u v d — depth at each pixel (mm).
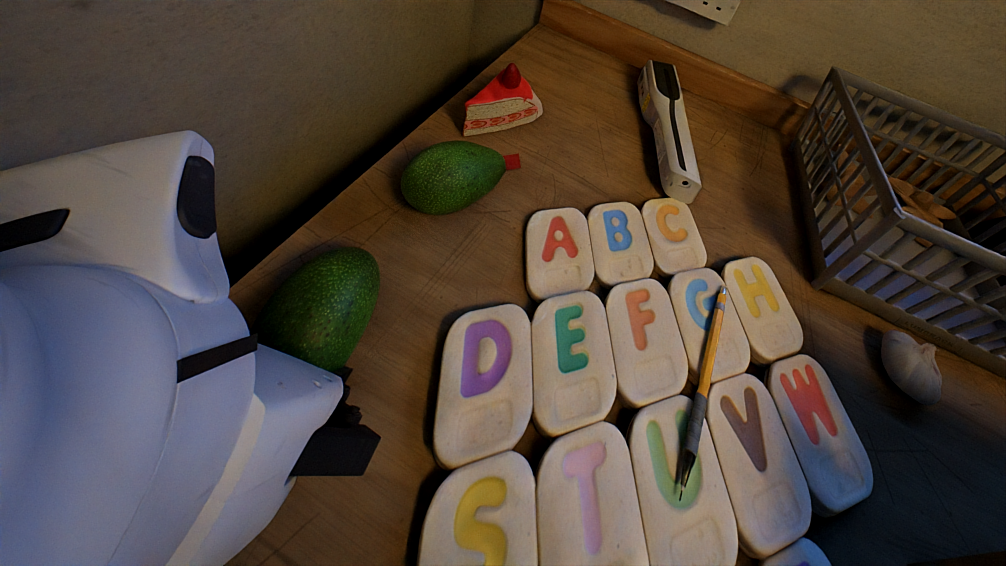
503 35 756
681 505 238
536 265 337
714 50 619
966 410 347
